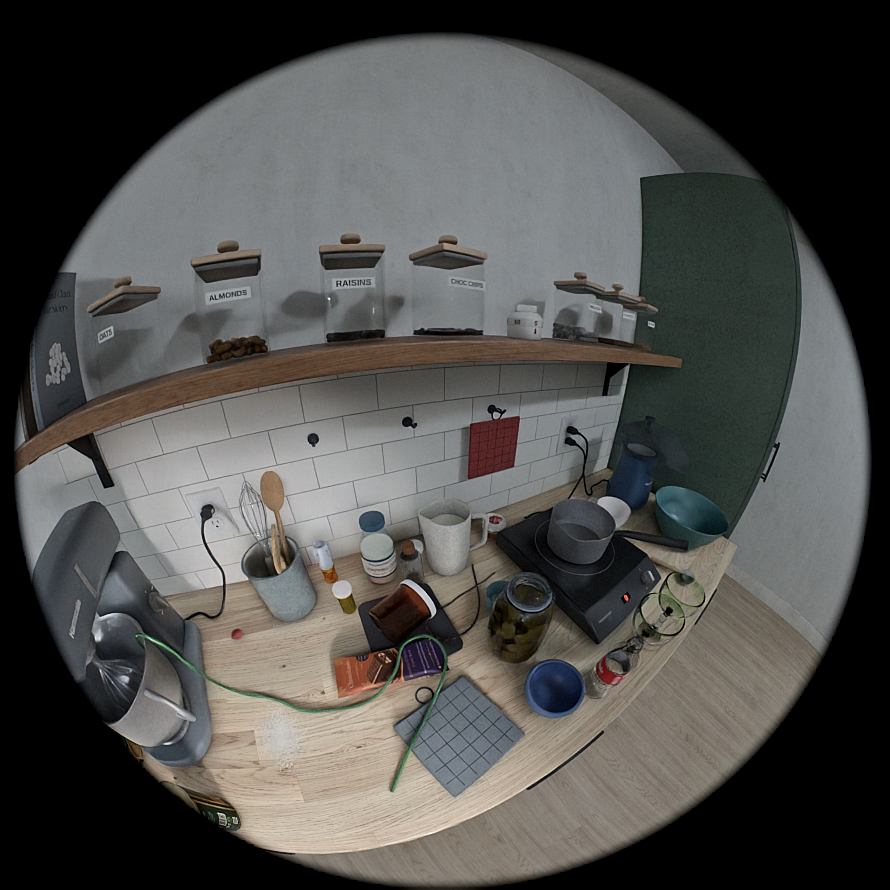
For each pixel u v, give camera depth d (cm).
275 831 12.0
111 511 34.6
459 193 42.6
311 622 49.4
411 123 31.2
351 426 54.5
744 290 44.1
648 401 86.4
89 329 21.9
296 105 20.7
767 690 55.4
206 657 37.1
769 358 43.9
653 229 61.9
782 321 36.4
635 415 92.8
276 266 36.4
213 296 22.8
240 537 52.2
